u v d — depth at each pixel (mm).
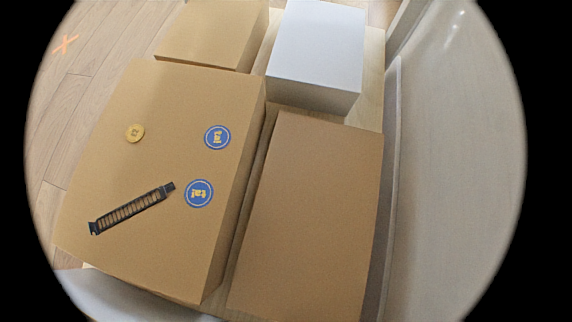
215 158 292
